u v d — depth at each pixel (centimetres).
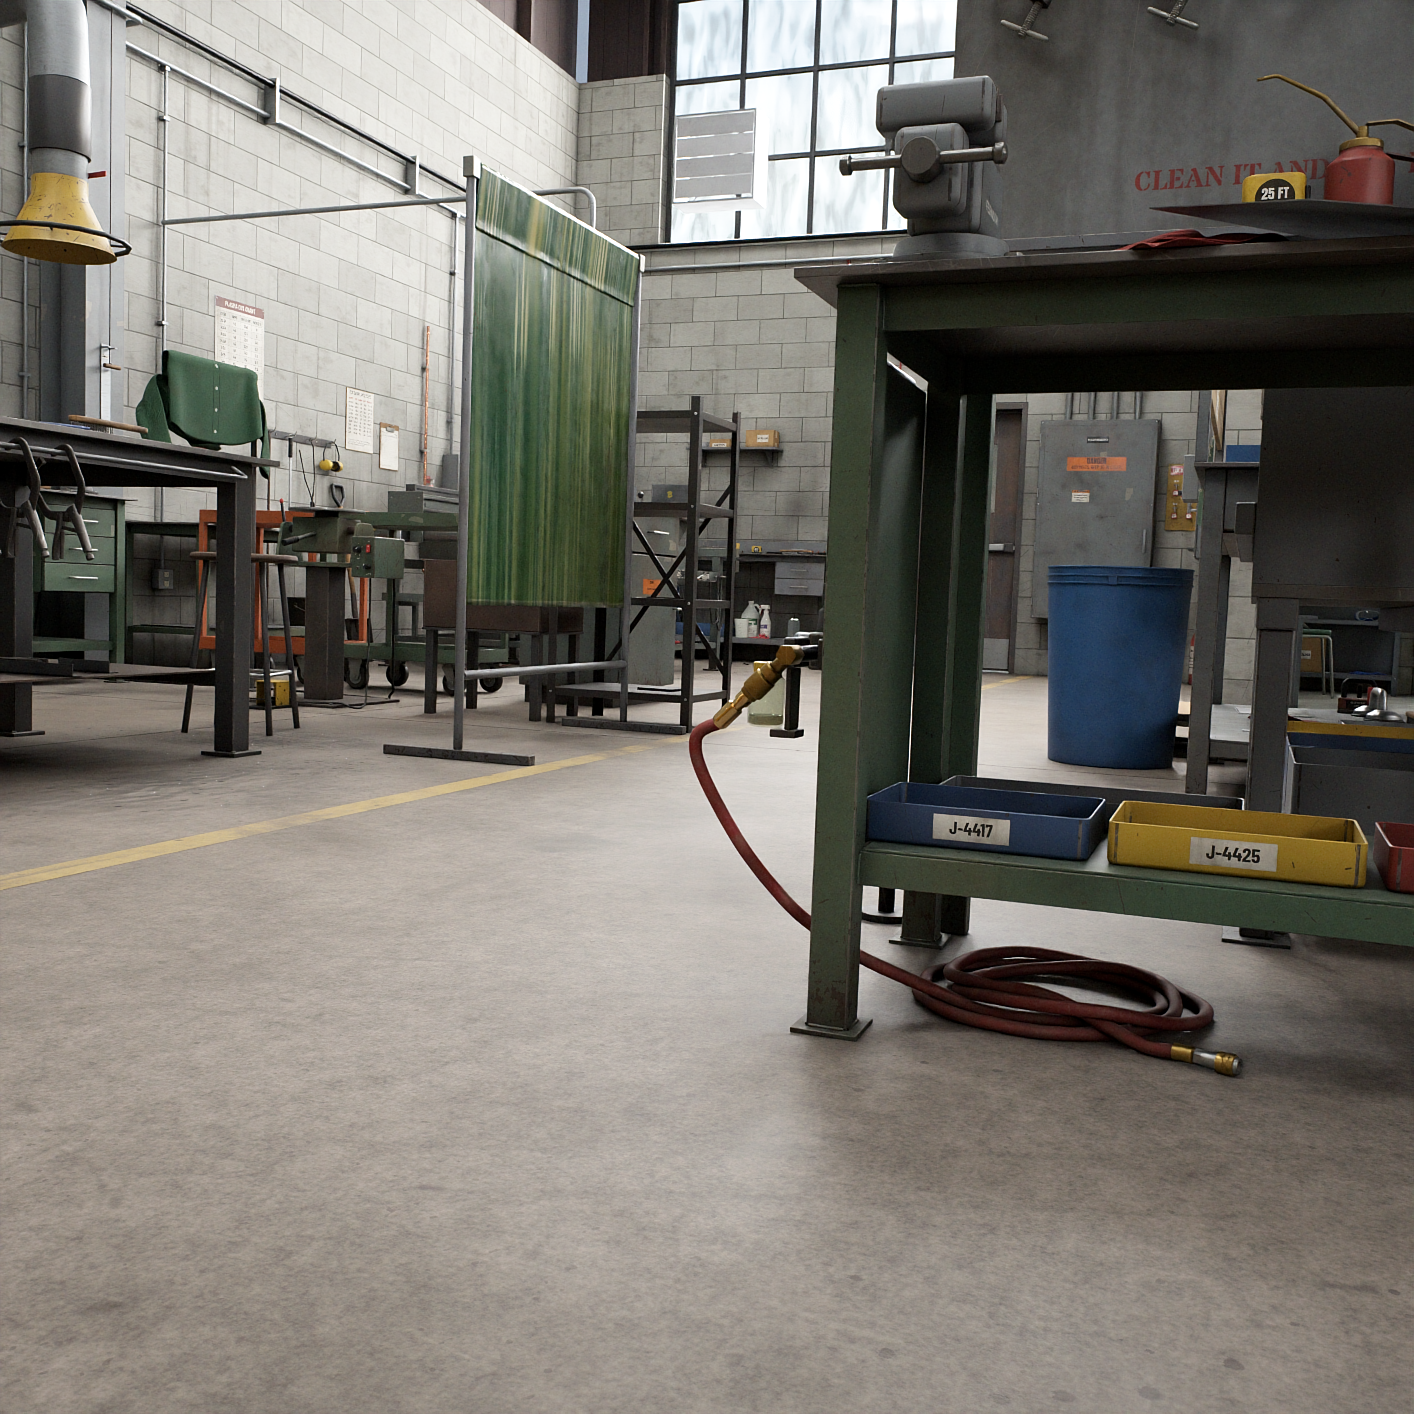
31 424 323.1
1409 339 177.0
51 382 700.0
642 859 267.5
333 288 907.8
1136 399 1050.3
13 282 676.9
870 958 174.4
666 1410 86.6
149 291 759.2
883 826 167.5
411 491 872.3
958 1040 162.8
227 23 802.5
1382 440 206.9
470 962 189.0
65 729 455.3
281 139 851.8
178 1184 116.3
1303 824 168.7
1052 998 166.8
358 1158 123.0
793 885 248.3
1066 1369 93.0
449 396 1044.6
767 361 1159.1
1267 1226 116.0
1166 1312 101.1
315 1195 115.2
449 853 266.3
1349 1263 109.9
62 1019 158.3
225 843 268.0
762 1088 144.4
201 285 795.8
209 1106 133.8
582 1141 128.6
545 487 456.0
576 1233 110.1
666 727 514.9
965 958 190.0
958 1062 154.9
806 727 562.5
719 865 264.3
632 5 1200.1
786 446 1157.2
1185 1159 129.7
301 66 865.0
